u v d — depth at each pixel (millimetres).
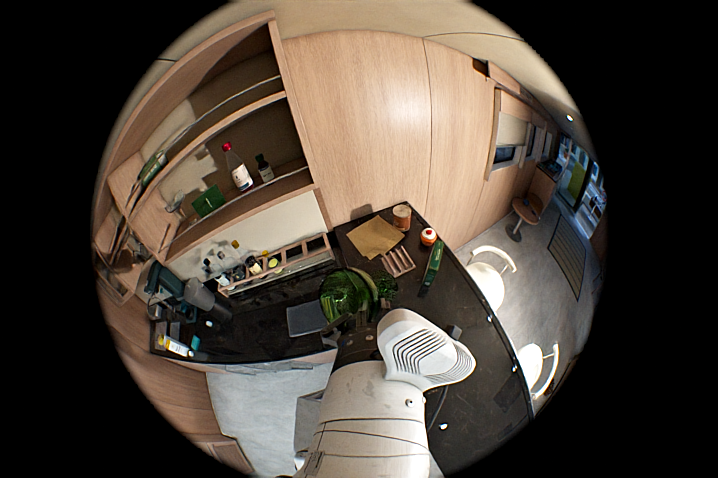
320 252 809
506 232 1726
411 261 666
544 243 1362
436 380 75
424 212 1105
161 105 128
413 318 83
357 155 697
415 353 74
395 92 527
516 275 1307
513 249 1532
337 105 521
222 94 315
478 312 479
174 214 493
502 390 212
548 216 1611
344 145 648
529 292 1095
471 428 151
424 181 917
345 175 747
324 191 767
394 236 804
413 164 814
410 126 659
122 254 261
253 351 587
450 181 987
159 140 260
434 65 433
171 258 376
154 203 349
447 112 634
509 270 1385
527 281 1190
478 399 241
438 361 72
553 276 997
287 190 442
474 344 404
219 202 484
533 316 890
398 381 76
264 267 803
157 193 369
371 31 295
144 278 544
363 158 715
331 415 56
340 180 756
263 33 141
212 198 458
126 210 170
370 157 722
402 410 53
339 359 114
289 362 703
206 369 832
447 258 672
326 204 818
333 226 926
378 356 101
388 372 79
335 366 109
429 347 73
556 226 1402
